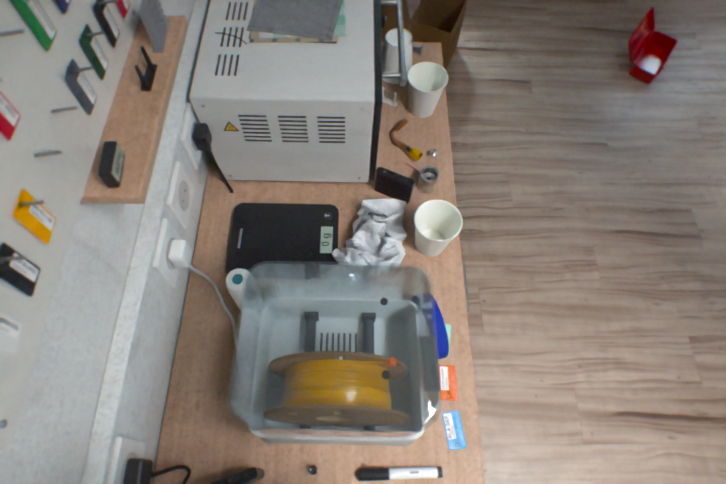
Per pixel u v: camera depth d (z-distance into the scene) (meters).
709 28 2.554
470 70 2.406
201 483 0.770
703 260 1.934
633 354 1.763
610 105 2.304
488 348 1.774
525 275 1.906
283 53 0.840
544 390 1.707
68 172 0.513
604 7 2.632
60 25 0.487
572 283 1.890
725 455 1.608
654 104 2.310
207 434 0.804
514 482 1.574
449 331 0.880
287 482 0.771
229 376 0.846
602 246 1.963
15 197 0.429
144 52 0.605
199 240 0.967
